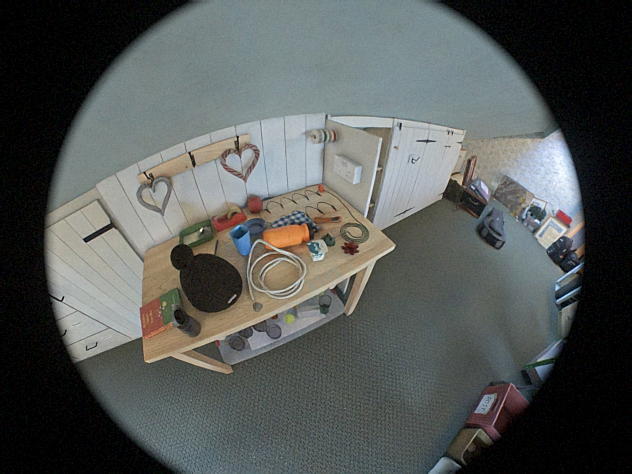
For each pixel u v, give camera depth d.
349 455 0.598
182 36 0.136
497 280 1.404
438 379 0.877
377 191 1.448
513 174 2.259
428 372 0.929
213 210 0.811
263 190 0.901
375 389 0.899
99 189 0.399
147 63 0.147
